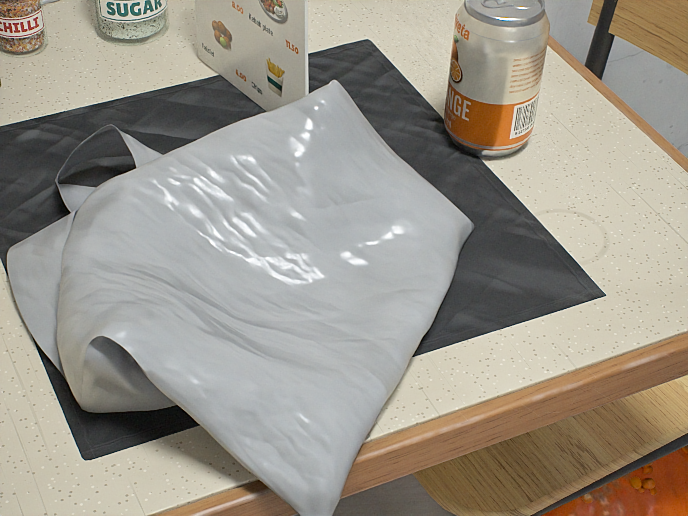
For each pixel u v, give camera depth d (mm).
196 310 761
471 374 814
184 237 821
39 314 833
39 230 914
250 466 723
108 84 1055
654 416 1197
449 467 1149
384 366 772
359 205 846
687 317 855
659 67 1760
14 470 752
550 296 868
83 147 925
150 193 825
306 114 838
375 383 761
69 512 730
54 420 782
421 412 790
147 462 758
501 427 802
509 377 813
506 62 924
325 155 838
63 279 783
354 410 744
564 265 891
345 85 1056
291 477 724
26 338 834
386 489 1711
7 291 867
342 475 733
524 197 949
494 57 922
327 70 1072
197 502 737
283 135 835
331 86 849
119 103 1033
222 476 751
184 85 1054
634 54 1725
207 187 831
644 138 1006
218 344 736
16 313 851
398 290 825
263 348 759
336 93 849
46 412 786
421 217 857
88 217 818
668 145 1000
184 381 713
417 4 1156
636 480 1377
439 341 835
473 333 841
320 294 823
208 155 836
